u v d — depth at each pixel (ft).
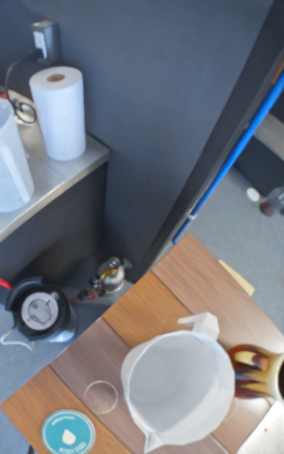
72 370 1.350
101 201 2.905
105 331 1.399
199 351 1.005
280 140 3.519
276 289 4.356
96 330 1.404
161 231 2.471
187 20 0.691
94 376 1.334
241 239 4.707
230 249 4.659
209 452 1.154
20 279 2.972
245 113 0.882
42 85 1.333
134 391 1.292
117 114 1.647
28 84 2.162
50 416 1.266
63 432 1.237
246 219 4.834
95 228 3.499
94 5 0.908
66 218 2.611
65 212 2.488
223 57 0.734
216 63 0.786
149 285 1.456
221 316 1.376
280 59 0.571
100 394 1.304
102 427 1.251
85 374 1.340
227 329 1.351
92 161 2.016
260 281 4.430
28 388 1.333
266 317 1.348
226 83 0.835
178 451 1.176
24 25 1.390
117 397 1.294
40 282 2.526
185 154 1.451
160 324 1.390
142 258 3.411
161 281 1.462
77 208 2.608
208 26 0.653
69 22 1.131
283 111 3.054
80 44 1.262
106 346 1.376
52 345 4.363
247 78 0.730
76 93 1.395
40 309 2.659
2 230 1.880
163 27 0.803
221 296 1.409
